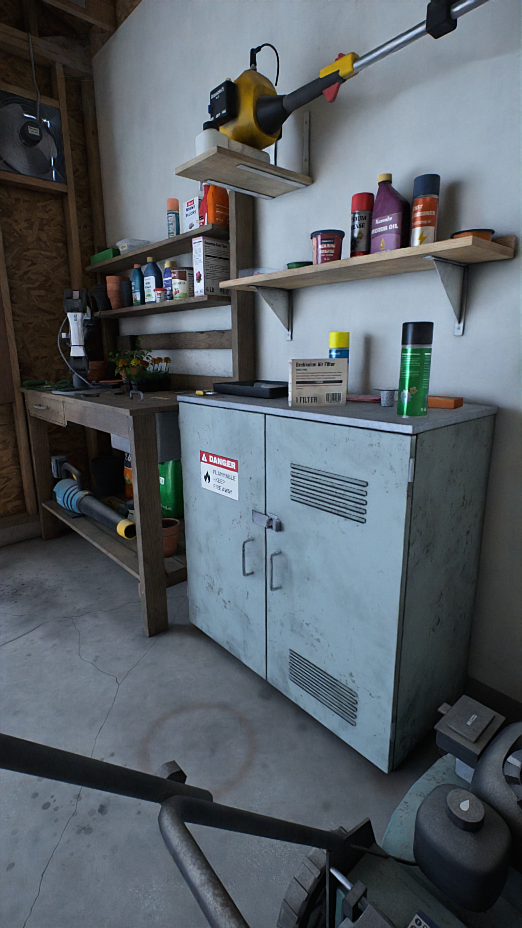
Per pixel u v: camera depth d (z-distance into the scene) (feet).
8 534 8.465
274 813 3.541
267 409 4.037
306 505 3.884
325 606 3.908
